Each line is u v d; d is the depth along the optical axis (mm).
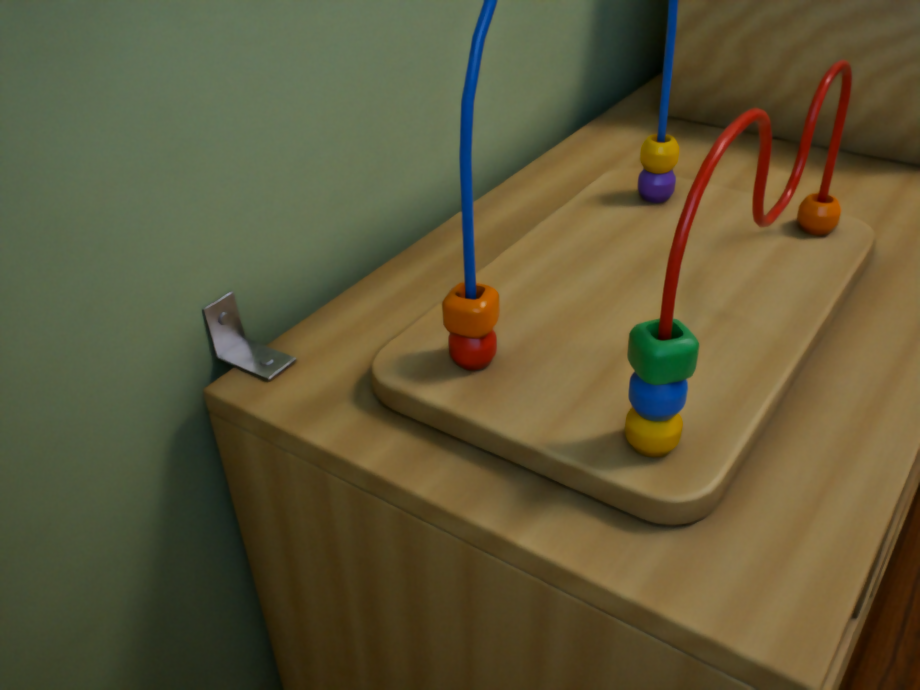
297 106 489
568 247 547
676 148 571
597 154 703
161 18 401
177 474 502
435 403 430
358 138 540
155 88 410
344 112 522
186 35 415
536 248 548
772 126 711
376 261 595
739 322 474
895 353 476
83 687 494
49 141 375
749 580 357
